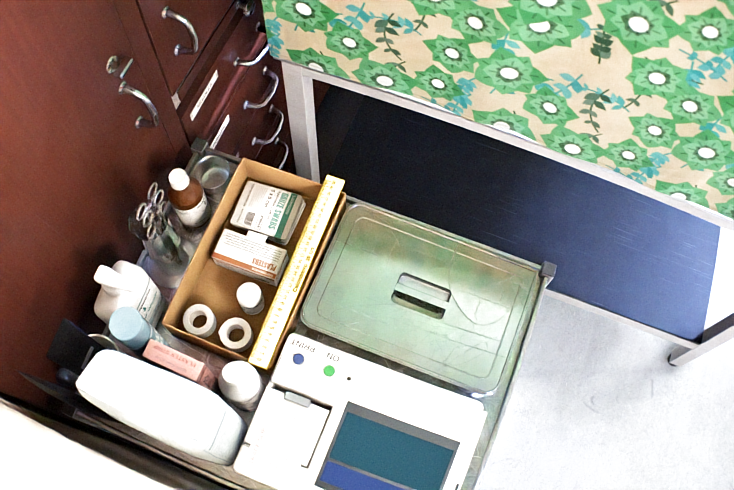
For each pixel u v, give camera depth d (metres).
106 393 0.789
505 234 1.794
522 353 1.083
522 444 1.830
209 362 1.082
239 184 1.162
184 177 1.038
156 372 0.820
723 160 0.995
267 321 1.031
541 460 1.814
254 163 1.135
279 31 1.149
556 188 1.845
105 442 1.220
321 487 0.945
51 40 0.740
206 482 1.564
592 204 1.830
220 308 1.111
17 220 0.809
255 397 0.982
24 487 0.311
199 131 1.289
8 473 0.326
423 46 1.060
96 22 0.817
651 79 0.911
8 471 0.332
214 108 1.317
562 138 1.124
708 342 1.664
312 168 1.643
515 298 1.067
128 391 0.794
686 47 0.825
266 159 1.773
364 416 0.982
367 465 0.957
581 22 0.877
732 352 1.923
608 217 1.818
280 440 0.967
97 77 0.874
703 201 1.121
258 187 1.168
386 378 1.002
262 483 0.949
